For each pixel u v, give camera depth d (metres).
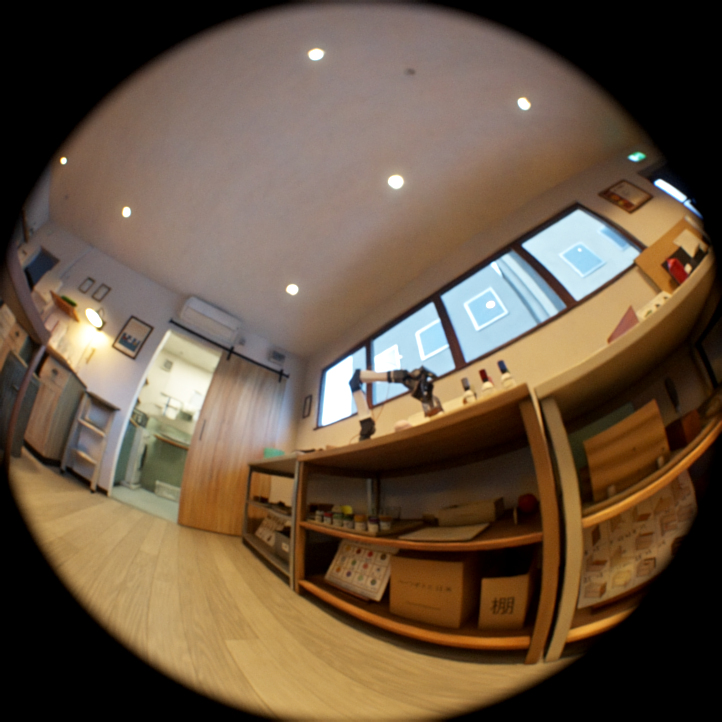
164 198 1.025
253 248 1.704
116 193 0.670
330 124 0.847
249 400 2.228
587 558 0.144
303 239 1.682
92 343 1.000
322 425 2.151
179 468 2.341
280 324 2.571
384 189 1.313
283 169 1.128
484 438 0.691
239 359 2.347
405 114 0.759
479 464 0.911
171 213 1.184
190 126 0.546
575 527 0.178
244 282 2.018
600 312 0.612
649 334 0.158
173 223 1.279
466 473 0.940
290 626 0.305
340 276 2.031
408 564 0.460
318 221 1.547
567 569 0.128
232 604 0.342
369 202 1.413
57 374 0.452
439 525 0.635
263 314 2.420
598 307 0.625
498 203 1.258
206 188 1.107
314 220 1.537
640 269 0.359
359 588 0.533
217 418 1.866
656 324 0.131
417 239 1.677
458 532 0.435
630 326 0.350
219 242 1.586
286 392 2.692
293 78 0.448
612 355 0.236
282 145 0.953
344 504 1.458
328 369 2.696
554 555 0.175
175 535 0.806
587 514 0.181
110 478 0.775
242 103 0.544
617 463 0.186
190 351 2.989
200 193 1.128
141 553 0.346
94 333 1.034
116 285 1.328
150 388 2.481
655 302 0.260
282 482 2.077
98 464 0.672
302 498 0.903
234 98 0.477
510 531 0.329
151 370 2.593
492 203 1.274
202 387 3.257
